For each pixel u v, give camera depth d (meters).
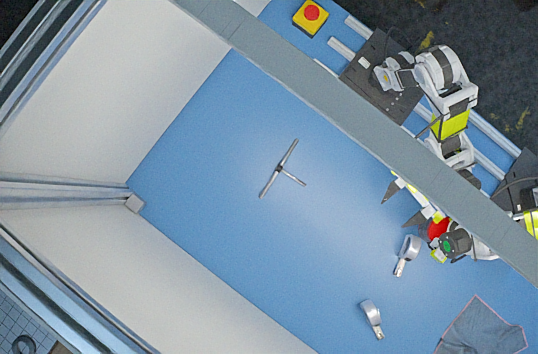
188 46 0.992
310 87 0.465
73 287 0.496
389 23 2.167
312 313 1.254
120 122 0.946
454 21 2.169
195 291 0.985
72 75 0.653
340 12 1.297
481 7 2.173
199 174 1.273
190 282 1.021
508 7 2.174
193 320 0.812
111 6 0.620
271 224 1.267
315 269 1.260
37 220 0.703
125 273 0.784
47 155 0.749
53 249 0.653
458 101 0.900
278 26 1.295
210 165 1.275
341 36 1.294
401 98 1.249
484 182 1.273
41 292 0.478
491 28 2.168
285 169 1.274
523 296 1.257
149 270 0.893
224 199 1.270
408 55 1.100
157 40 0.832
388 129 0.463
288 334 1.215
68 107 0.707
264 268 1.260
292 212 1.268
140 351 0.473
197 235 1.265
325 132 1.280
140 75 0.874
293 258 1.262
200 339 0.752
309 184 1.272
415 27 2.167
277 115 1.282
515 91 2.152
